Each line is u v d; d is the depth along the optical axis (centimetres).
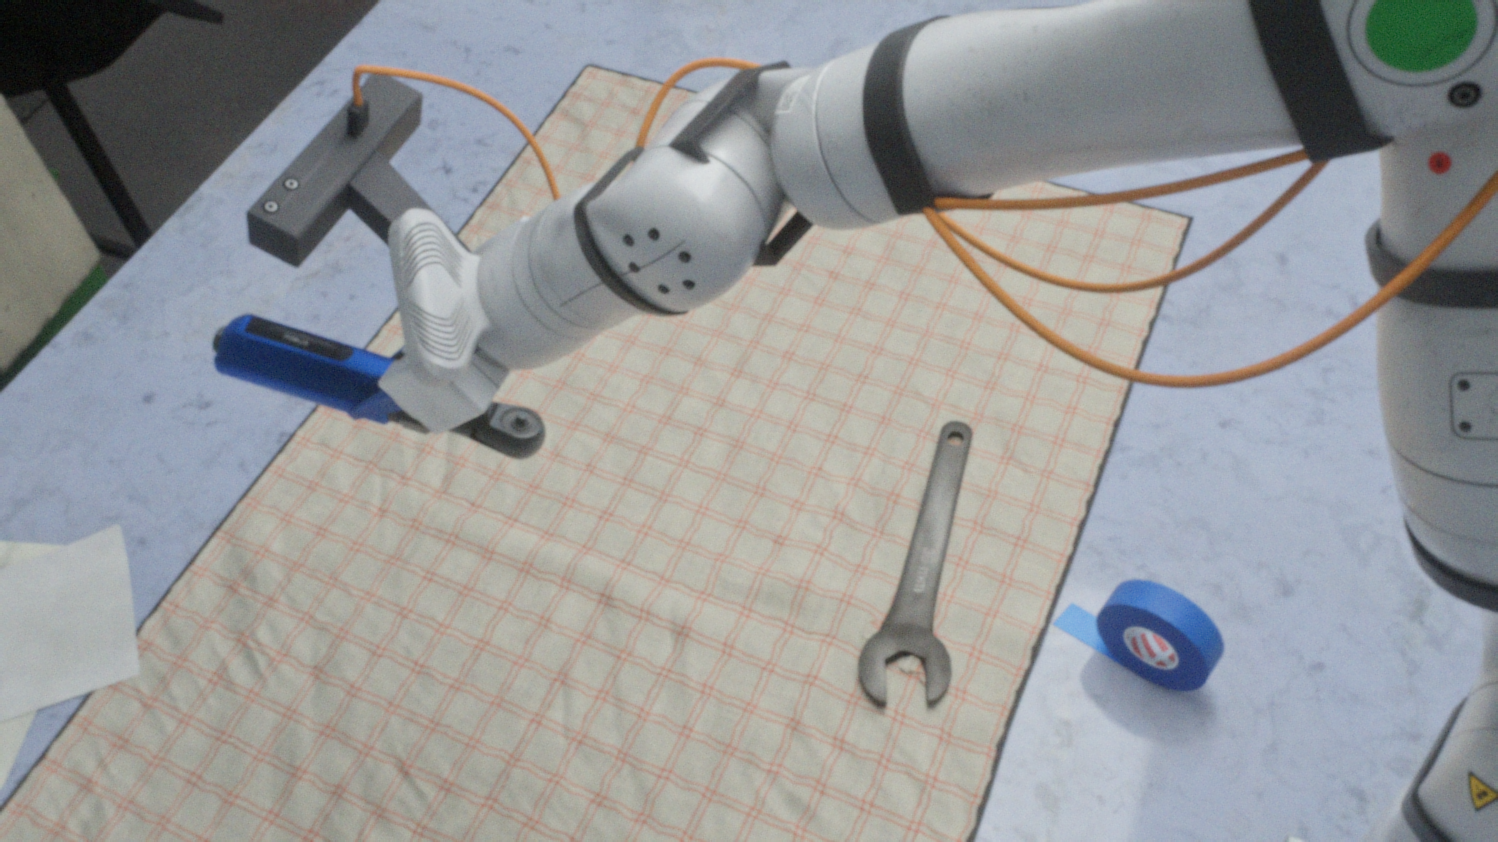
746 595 107.0
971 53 48.3
